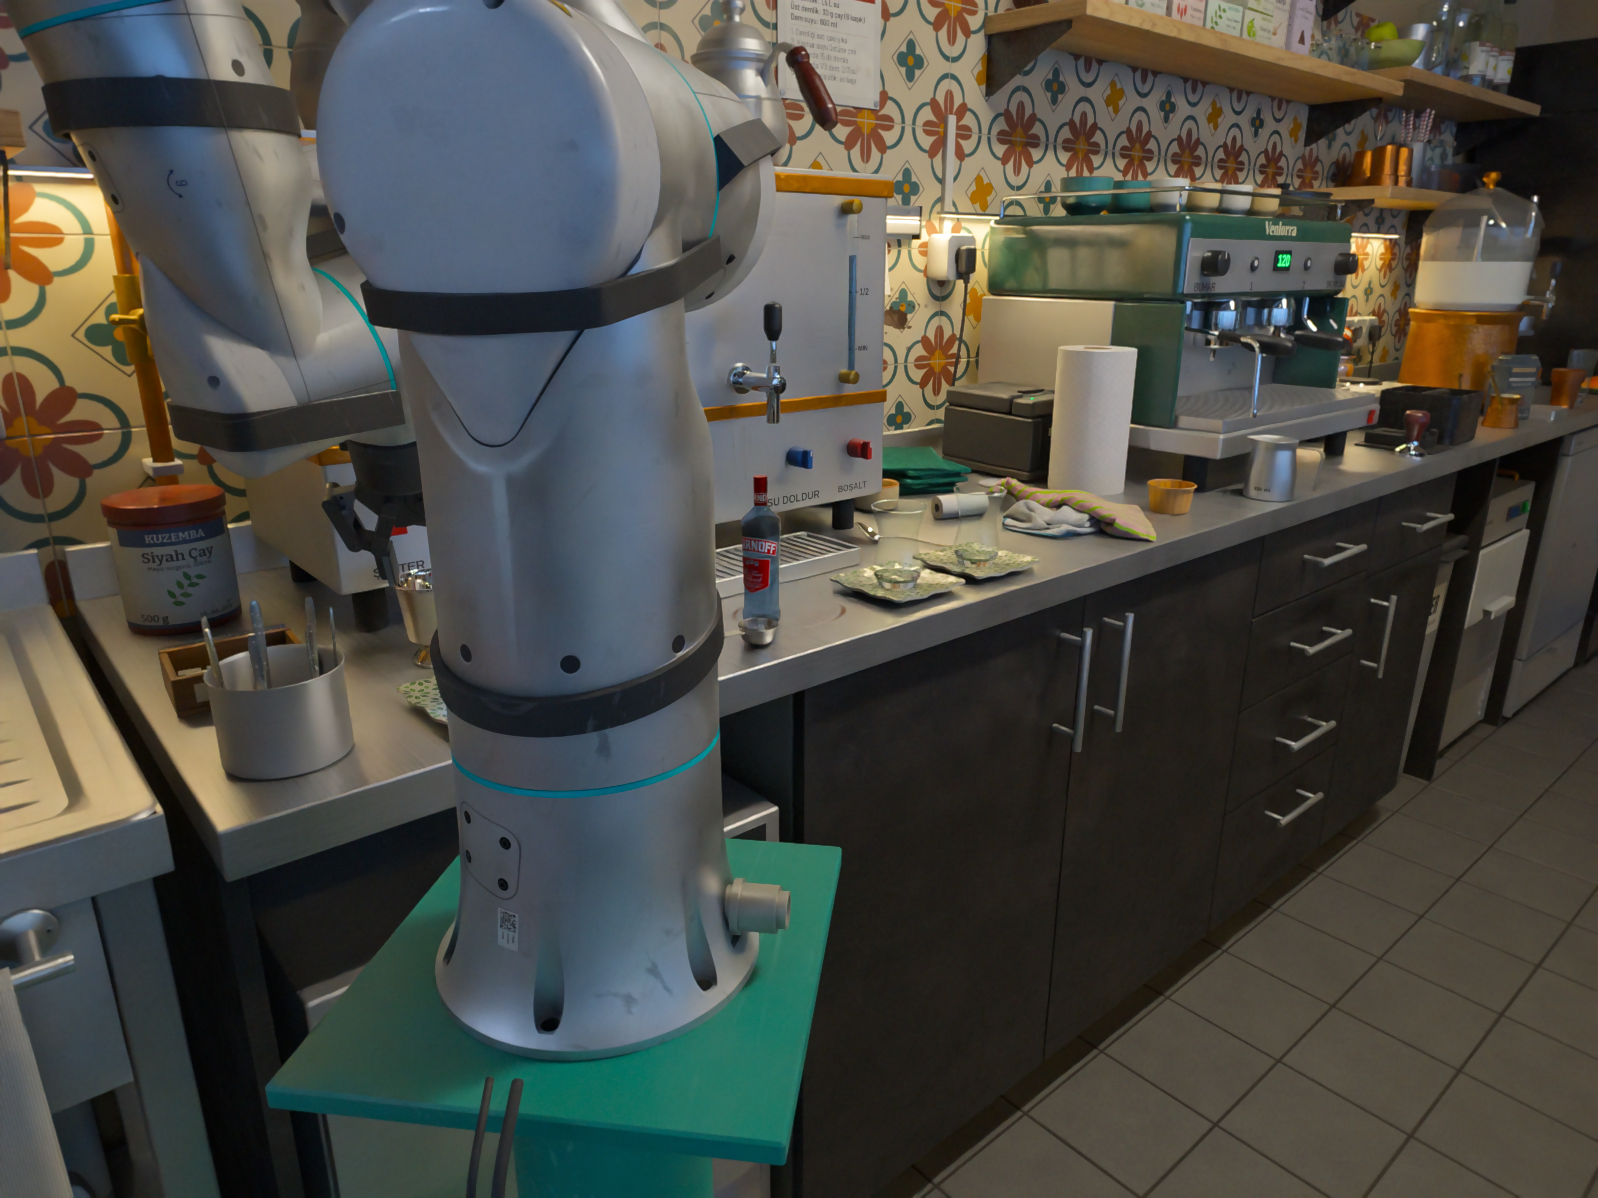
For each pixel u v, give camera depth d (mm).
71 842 680
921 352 1947
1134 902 1662
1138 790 1581
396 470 812
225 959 789
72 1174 952
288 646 822
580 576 408
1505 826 2456
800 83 1250
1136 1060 1729
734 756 1175
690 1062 454
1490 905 2153
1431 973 1946
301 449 607
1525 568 2851
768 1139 414
